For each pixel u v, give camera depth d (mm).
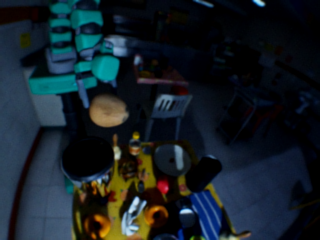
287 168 1882
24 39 972
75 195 507
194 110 2746
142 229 465
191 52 3618
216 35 5922
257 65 4308
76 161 349
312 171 1898
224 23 5544
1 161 738
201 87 3884
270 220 1153
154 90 2133
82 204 487
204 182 555
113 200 534
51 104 1386
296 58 2898
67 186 1037
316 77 2409
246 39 4582
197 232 481
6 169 785
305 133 2633
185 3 6029
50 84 584
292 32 2791
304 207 1263
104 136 1762
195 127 2304
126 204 534
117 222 467
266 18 3533
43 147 1396
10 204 725
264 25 3692
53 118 1507
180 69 3919
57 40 516
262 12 3429
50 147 1426
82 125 979
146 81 1652
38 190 1017
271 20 3375
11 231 607
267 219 1166
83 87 352
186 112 2624
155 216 516
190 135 2116
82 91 352
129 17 5942
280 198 1399
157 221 472
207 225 508
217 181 1534
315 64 2367
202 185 571
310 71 2553
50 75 585
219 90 4045
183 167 737
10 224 632
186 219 418
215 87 4181
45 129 1589
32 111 1308
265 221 1147
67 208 991
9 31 714
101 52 302
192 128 2266
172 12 6238
